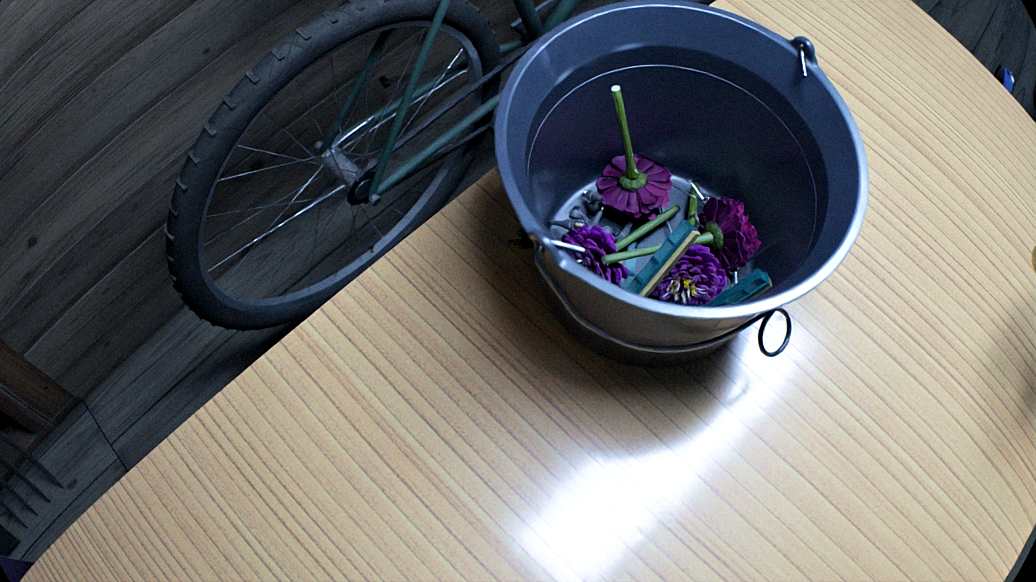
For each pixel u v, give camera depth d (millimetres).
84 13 950
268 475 734
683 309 562
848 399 767
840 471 735
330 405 766
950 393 767
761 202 796
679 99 777
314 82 1490
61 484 1478
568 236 842
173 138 1295
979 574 673
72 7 920
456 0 1126
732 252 762
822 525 712
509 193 602
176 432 750
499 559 704
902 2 1023
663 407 766
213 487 727
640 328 666
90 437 1529
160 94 1199
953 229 855
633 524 718
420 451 747
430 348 792
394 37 1576
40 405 1437
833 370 781
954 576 677
